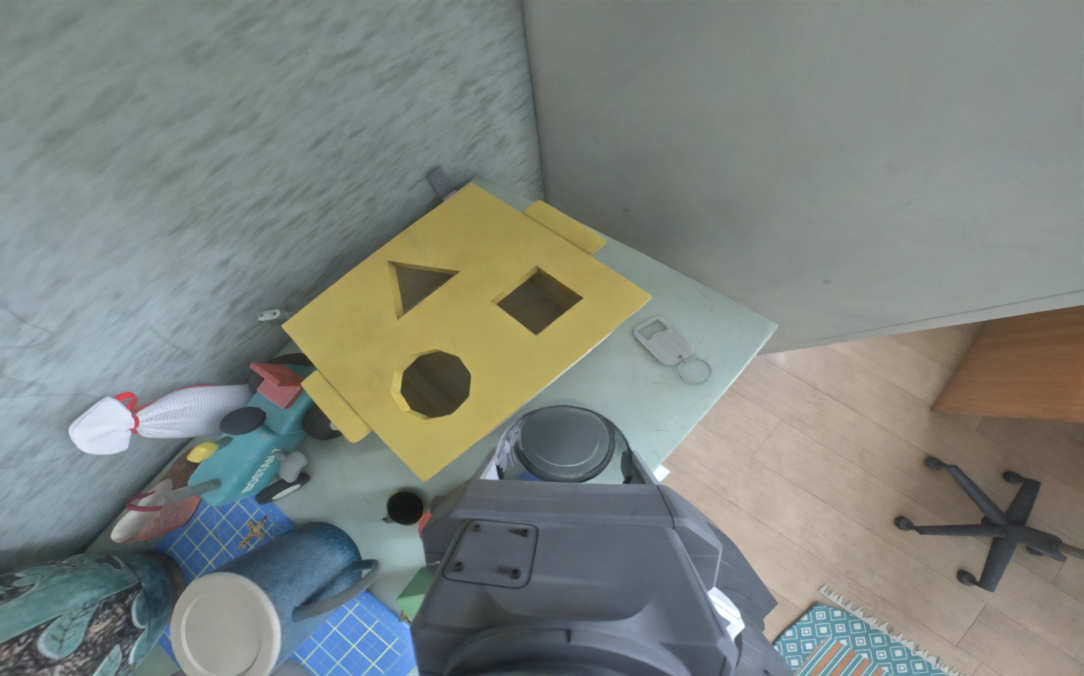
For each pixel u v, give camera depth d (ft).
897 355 2.914
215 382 0.872
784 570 2.553
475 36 0.691
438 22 0.610
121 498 0.872
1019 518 2.172
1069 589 2.201
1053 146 0.405
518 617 0.196
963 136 0.466
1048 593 2.218
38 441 0.592
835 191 0.696
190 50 0.396
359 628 0.714
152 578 0.706
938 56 0.403
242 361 0.899
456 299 0.524
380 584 0.746
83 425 0.505
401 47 0.600
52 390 0.557
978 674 2.134
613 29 0.646
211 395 0.689
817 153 0.644
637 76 0.723
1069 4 0.293
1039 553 2.265
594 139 1.014
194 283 0.643
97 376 0.609
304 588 0.587
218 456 0.644
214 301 0.707
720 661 0.183
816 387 2.935
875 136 0.548
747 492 2.768
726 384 0.784
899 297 0.841
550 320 0.860
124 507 0.904
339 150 0.676
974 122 0.442
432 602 0.220
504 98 0.908
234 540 0.808
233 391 0.744
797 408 2.909
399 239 0.573
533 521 0.322
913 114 0.483
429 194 0.994
